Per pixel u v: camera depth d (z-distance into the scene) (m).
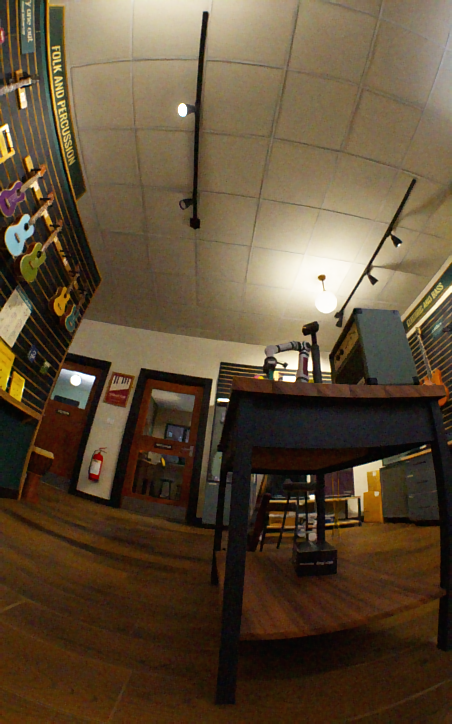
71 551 0.750
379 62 1.522
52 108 1.376
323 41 1.470
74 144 1.860
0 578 0.266
